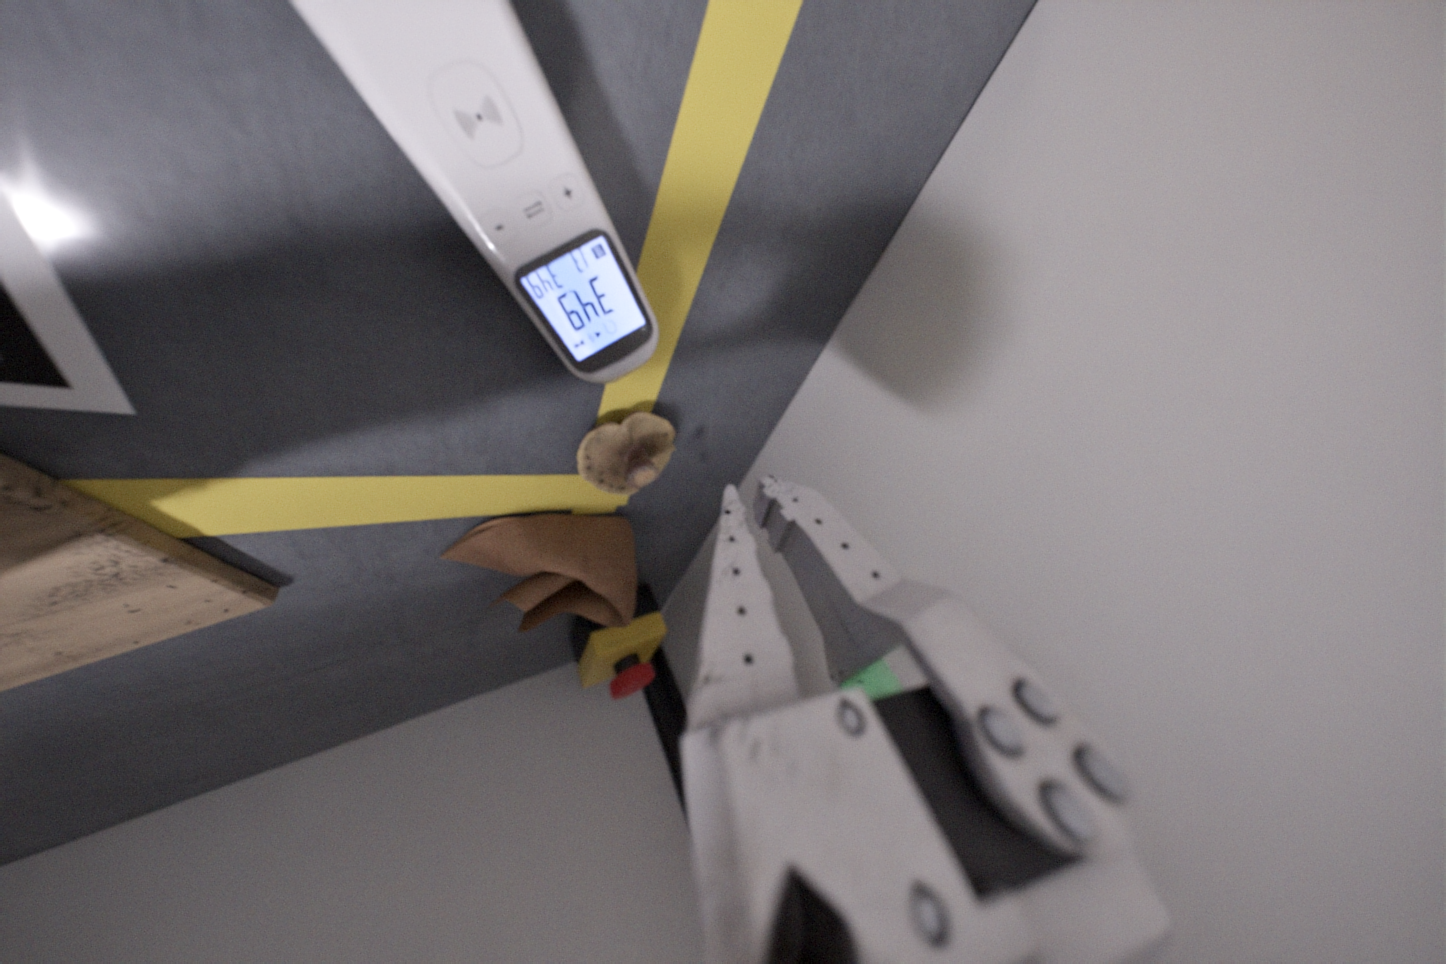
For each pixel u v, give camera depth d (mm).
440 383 129
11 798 158
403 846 239
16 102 64
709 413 213
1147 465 120
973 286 160
